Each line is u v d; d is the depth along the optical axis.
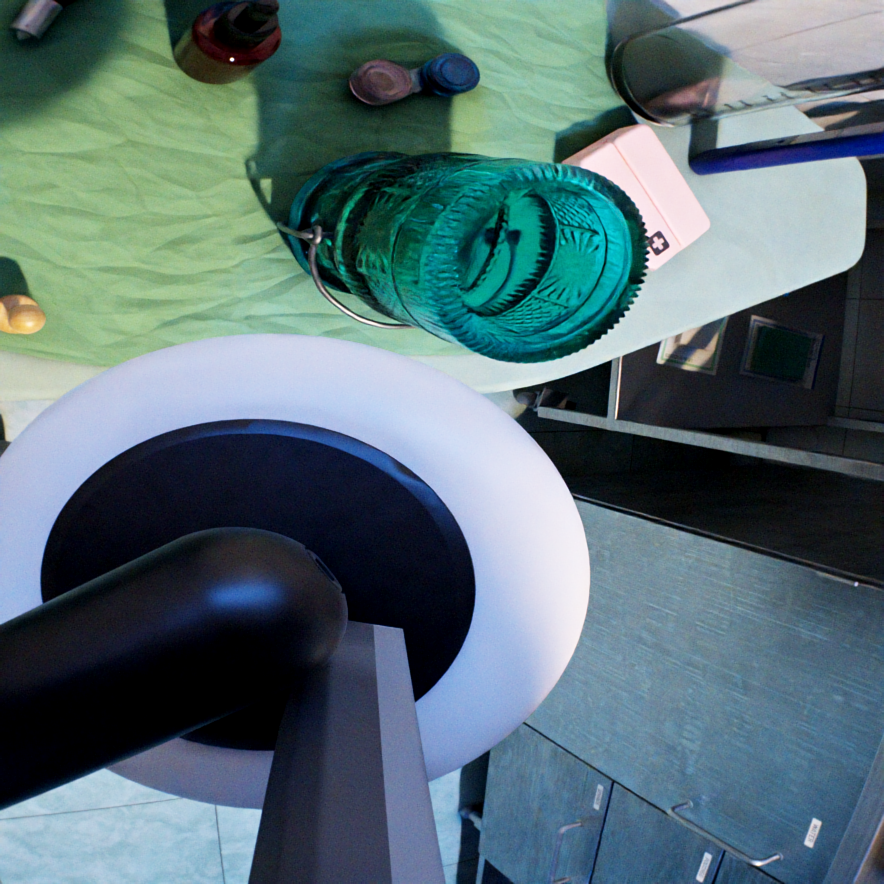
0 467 0.111
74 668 0.057
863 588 0.818
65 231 0.362
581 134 0.473
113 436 0.108
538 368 0.491
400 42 0.413
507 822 1.411
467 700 0.106
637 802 1.115
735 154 0.477
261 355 0.113
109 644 0.058
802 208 0.568
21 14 0.316
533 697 0.112
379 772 0.056
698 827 0.959
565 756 1.264
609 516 1.173
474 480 0.110
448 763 0.109
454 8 0.422
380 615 0.104
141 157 0.370
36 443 0.109
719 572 0.996
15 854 1.244
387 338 0.443
